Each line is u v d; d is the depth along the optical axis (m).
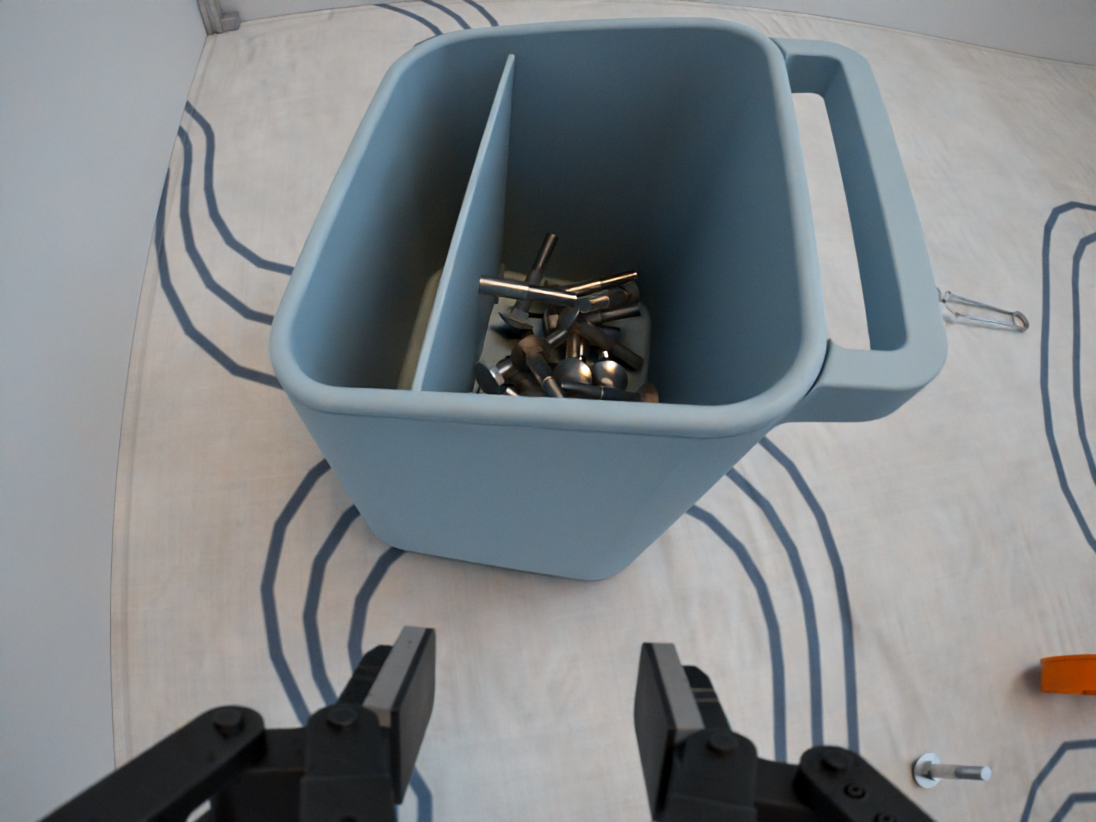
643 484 0.222
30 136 0.308
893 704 0.386
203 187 0.531
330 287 0.258
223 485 0.417
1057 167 0.689
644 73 0.300
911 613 0.416
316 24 0.654
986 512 0.455
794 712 0.382
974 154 0.666
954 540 0.443
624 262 0.434
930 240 0.582
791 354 0.191
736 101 0.288
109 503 0.394
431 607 0.396
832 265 0.550
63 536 0.328
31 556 0.291
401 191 0.339
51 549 0.313
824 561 0.429
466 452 0.219
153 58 0.490
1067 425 0.502
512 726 0.368
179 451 0.424
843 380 0.177
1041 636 0.412
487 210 0.314
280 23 0.653
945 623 0.413
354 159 0.260
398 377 0.414
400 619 0.390
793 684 0.390
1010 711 0.385
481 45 0.298
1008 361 0.526
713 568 0.421
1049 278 0.586
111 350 0.420
